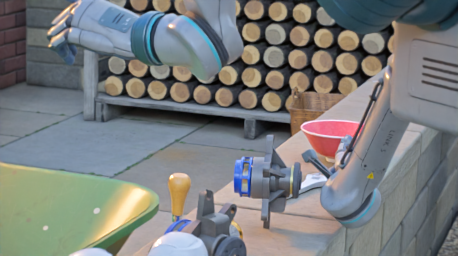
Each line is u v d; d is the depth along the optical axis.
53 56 5.559
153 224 3.504
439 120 1.109
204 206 1.392
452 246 3.082
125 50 1.310
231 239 1.378
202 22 1.250
